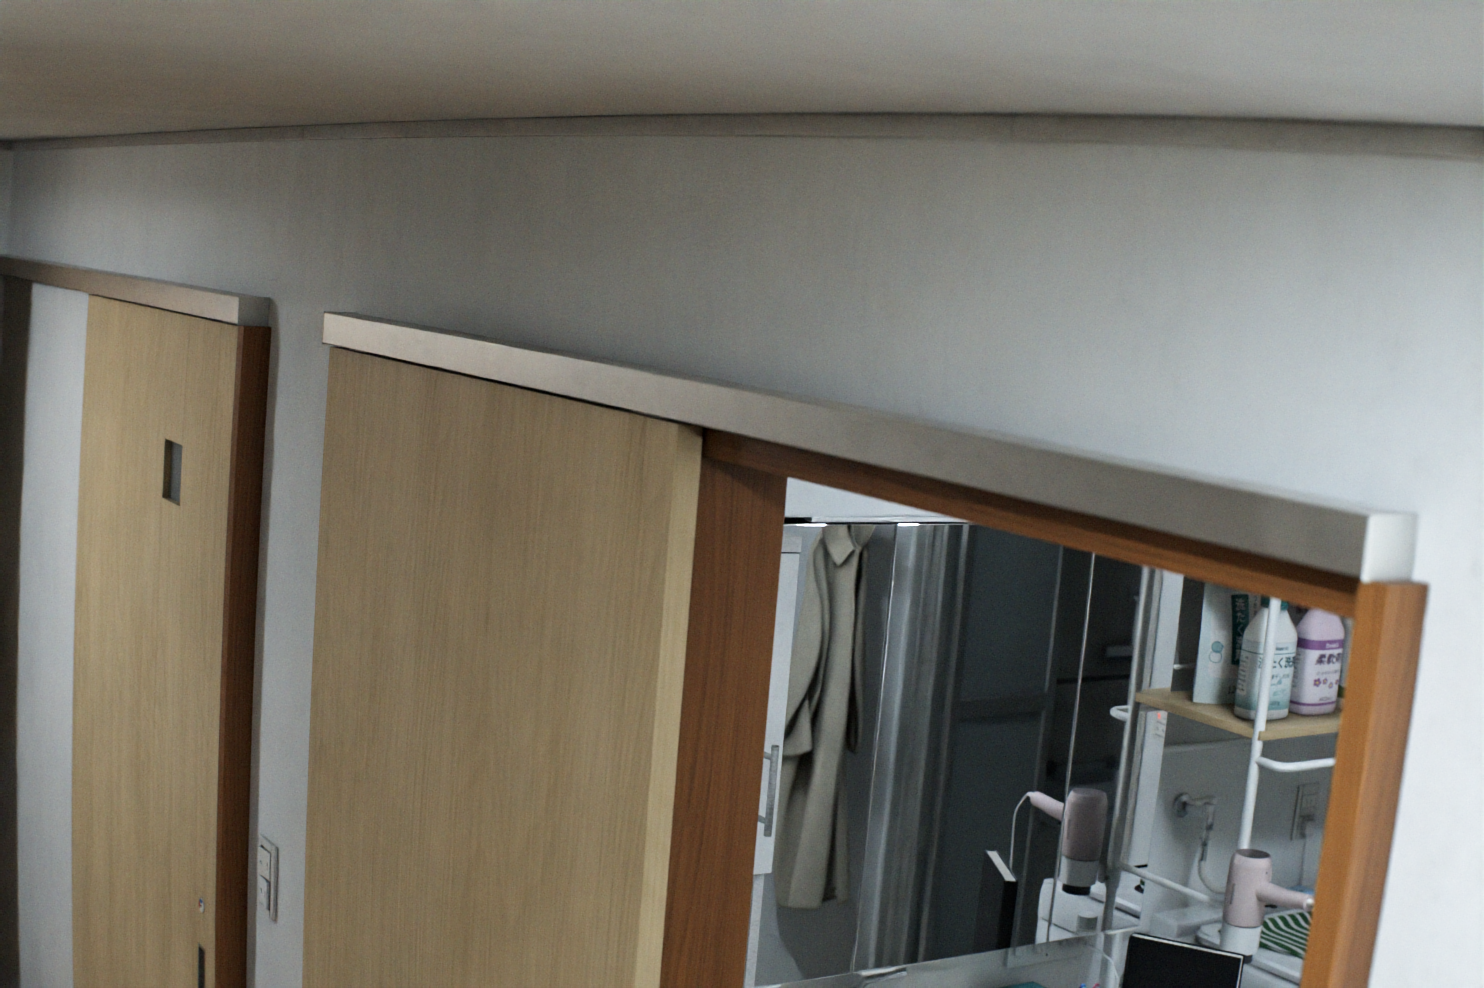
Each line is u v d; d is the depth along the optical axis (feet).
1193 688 13.369
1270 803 14.446
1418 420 4.655
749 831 7.620
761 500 7.424
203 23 4.719
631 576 7.377
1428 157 4.589
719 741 7.489
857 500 11.337
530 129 8.263
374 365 9.273
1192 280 5.278
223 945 11.143
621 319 7.717
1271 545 4.833
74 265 14.055
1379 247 4.744
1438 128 4.540
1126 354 5.491
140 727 12.340
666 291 7.450
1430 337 4.619
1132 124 5.408
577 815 7.719
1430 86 3.761
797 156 6.764
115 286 12.694
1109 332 5.545
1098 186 5.570
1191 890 13.068
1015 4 3.329
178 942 11.824
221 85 7.217
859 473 6.449
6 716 15.995
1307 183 4.932
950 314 6.114
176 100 8.424
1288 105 4.573
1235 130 5.092
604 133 7.763
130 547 12.468
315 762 9.903
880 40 4.139
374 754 9.297
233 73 6.520
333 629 9.687
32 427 15.165
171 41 5.291
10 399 15.795
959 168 6.069
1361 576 4.597
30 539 15.216
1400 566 4.643
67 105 9.240
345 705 9.575
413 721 8.936
